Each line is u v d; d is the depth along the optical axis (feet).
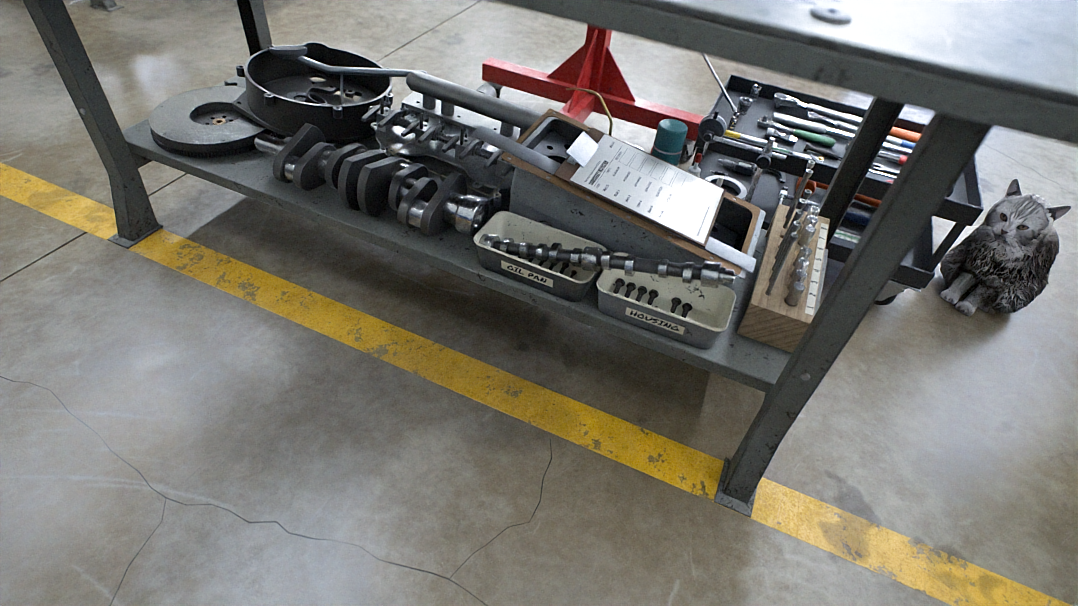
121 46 7.578
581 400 4.292
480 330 4.685
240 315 4.586
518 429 4.078
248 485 3.633
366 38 8.378
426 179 4.076
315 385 4.190
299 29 8.407
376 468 3.785
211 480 3.636
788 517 3.780
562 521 3.642
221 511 3.507
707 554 3.570
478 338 4.625
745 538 3.660
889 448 4.218
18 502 3.450
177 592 3.182
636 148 4.278
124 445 3.750
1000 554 3.728
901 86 1.960
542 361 4.517
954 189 4.754
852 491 3.952
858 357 4.819
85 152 5.911
